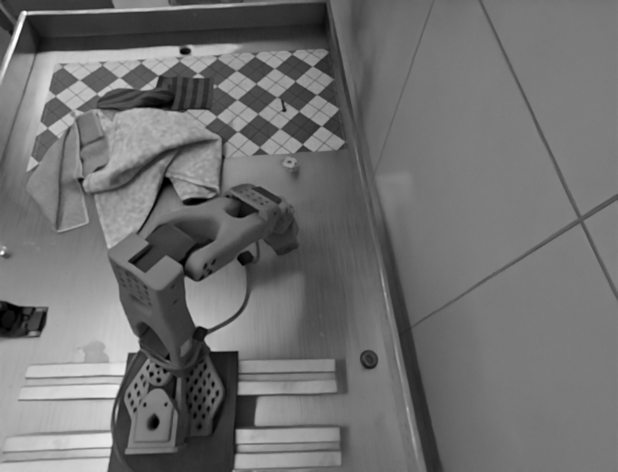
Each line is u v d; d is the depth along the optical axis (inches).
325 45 30.49
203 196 23.52
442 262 16.85
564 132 9.13
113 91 27.54
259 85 28.18
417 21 17.47
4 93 25.70
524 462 11.89
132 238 10.04
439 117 15.96
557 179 9.48
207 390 16.46
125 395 16.33
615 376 8.29
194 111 26.99
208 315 20.50
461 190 14.55
